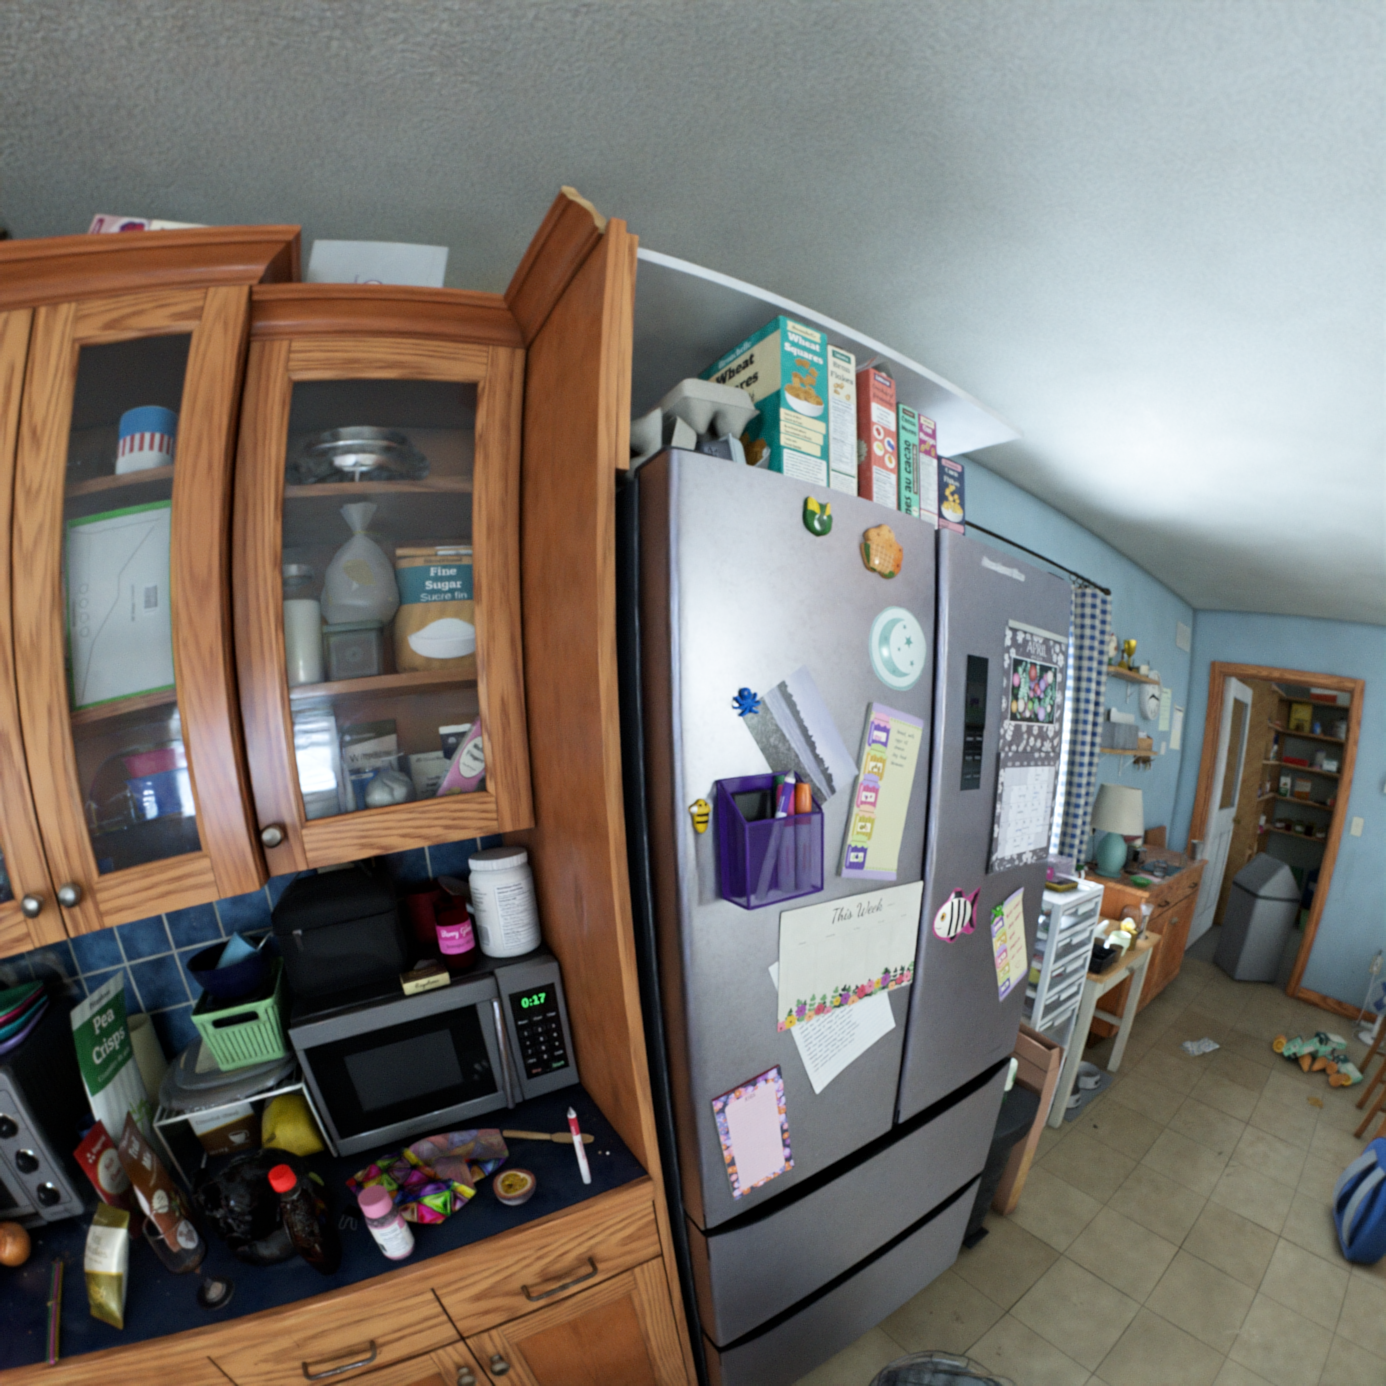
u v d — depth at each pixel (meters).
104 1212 0.443
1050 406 1.082
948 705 0.757
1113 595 2.259
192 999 0.795
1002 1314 1.388
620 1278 0.831
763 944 0.687
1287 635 2.541
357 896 0.753
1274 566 1.815
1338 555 1.440
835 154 0.385
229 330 0.312
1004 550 1.721
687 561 0.487
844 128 0.333
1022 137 0.301
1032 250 0.537
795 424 0.586
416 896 0.916
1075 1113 2.203
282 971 0.774
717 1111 0.717
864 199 0.478
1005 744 0.863
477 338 0.532
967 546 0.691
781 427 0.578
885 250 0.602
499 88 0.217
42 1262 0.404
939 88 0.246
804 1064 0.796
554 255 0.410
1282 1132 1.914
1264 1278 1.307
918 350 0.926
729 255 0.631
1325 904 2.750
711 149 0.376
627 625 0.569
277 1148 0.641
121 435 0.316
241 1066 0.670
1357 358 0.473
